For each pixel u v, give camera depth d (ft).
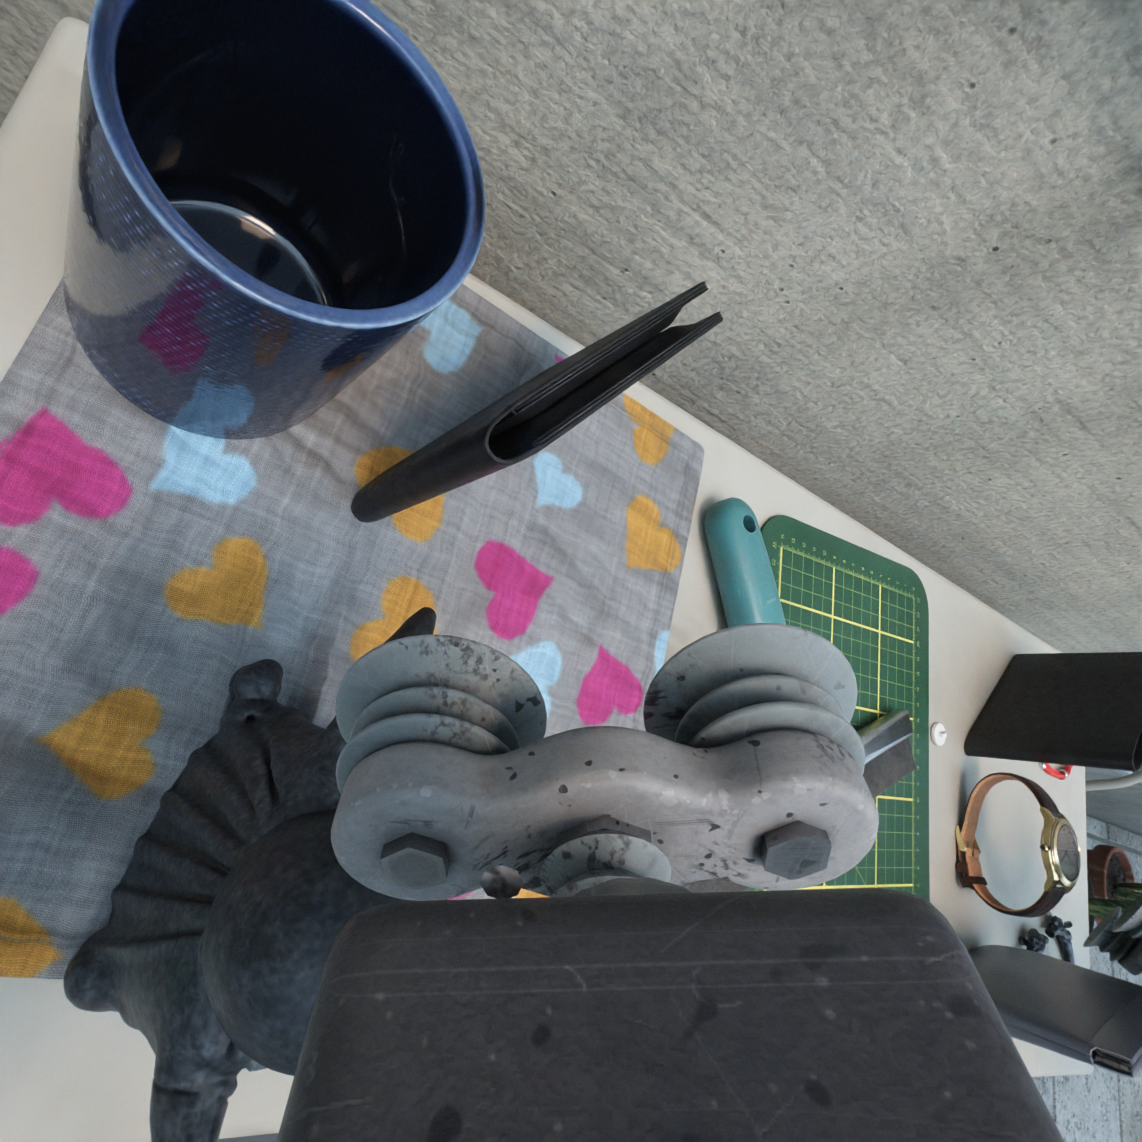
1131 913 1.392
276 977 0.439
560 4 0.810
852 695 0.367
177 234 0.470
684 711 0.359
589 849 0.282
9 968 0.635
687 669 0.353
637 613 1.121
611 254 1.161
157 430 0.753
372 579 0.874
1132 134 0.825
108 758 0.694
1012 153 0.870
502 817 0.296
